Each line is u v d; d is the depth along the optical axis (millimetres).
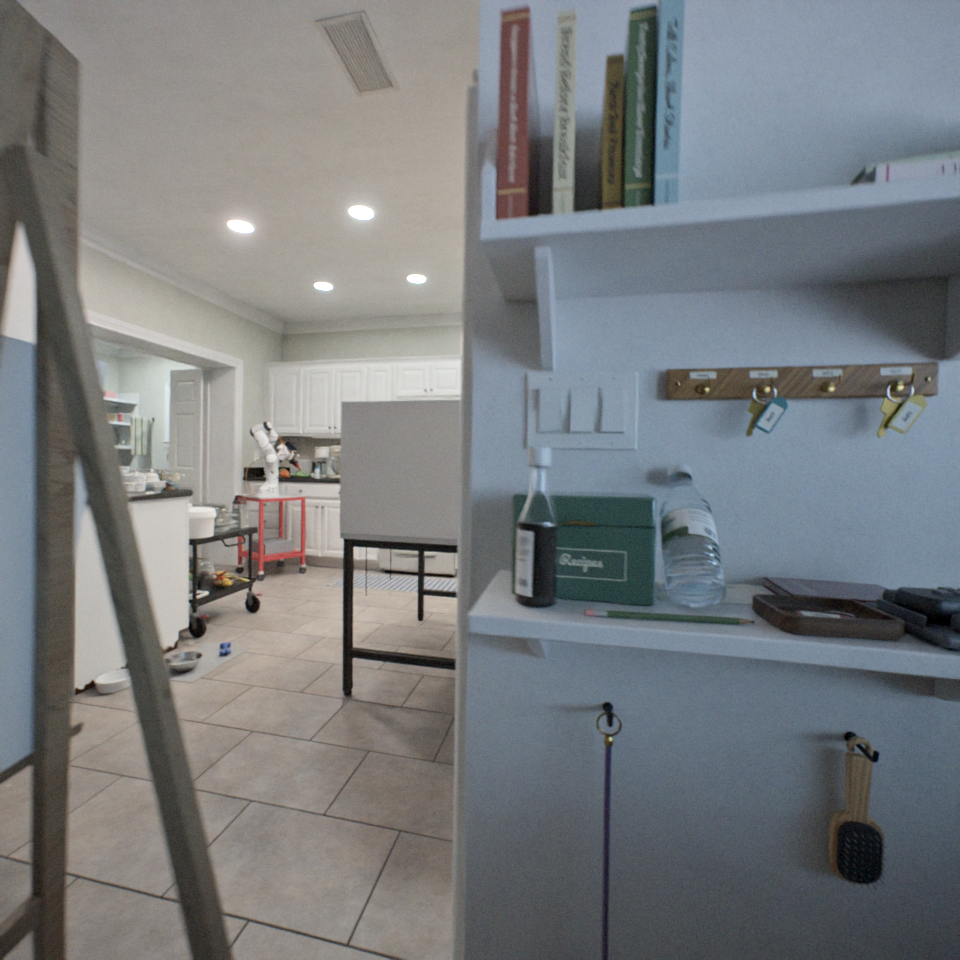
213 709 2009
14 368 538
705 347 671
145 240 3422
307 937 1057
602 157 569
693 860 682
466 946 758
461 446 812
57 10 1686
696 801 680
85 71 1949
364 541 2132
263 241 3412
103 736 1801
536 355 723
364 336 5296
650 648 474
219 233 3299
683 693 682
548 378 714
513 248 547
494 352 737
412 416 2060
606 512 560
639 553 550
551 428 711
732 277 616
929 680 617
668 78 497
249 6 1656
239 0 1636
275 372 5179
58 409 578
